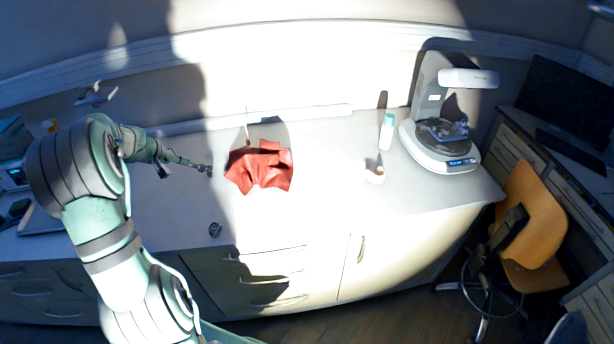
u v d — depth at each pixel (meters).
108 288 0.245
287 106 1.204
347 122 1.193
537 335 1.162
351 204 0.845
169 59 0.888
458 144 0.960
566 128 1.140
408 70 1.182
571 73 0.994
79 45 0.788
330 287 1.115
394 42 1.017
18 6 0.606
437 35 1.017
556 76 1.055
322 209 0.829
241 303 1.079
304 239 0.819
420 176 0.942
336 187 0.898
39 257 0.635
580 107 1.037
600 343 0.788
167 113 1.094
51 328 1.114
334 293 1.173
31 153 0.201
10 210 0.725
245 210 0.821
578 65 1.205
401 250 1.008
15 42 0.680
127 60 0.843
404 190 0.891
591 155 1.041
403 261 1.085
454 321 1.290
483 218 1.820
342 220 0.799
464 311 1.327
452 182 0.921
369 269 1.065
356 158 1.009
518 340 1.161
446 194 0.877
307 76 1.122
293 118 1.195
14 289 0.752
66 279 0.767
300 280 1.012
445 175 0.948
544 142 1.123
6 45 0.672
